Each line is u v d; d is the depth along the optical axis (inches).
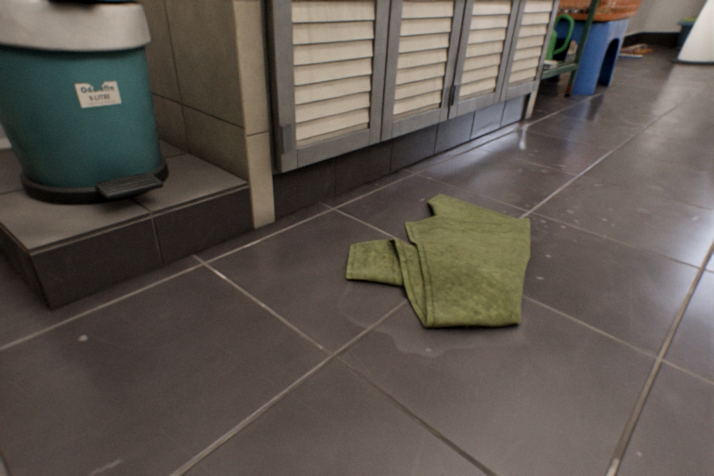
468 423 19.23
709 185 44.46
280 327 23.86
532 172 45.90
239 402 19.64
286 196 34.56
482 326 24.69
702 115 69.04
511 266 27.88
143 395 19.80
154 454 17.46
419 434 18.64
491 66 49.72
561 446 18.53
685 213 38.70
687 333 25.13
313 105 32.05
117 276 26.30
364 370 21.50
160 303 25.24
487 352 22.97
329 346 22.78
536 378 21.63
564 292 27.86
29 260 22.94
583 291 28.05
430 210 37.19
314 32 29.77
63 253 23.63
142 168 28.21
